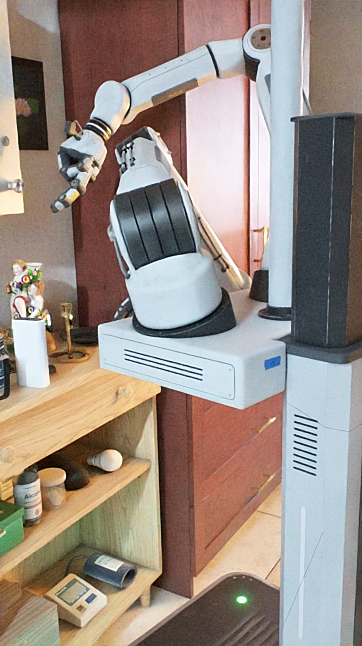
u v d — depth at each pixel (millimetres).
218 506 2004
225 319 1004
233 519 2102
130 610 1883
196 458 1821
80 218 1826
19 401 1267
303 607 1023
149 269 952
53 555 1918
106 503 1930
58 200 1359
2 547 1355
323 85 2914
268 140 2049
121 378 1574
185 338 972
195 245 961
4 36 1383
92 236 1817
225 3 1711
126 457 1822
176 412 1799
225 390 894
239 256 1950
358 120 847
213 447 1929
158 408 1830
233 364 876
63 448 1892
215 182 1766
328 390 912
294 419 963
